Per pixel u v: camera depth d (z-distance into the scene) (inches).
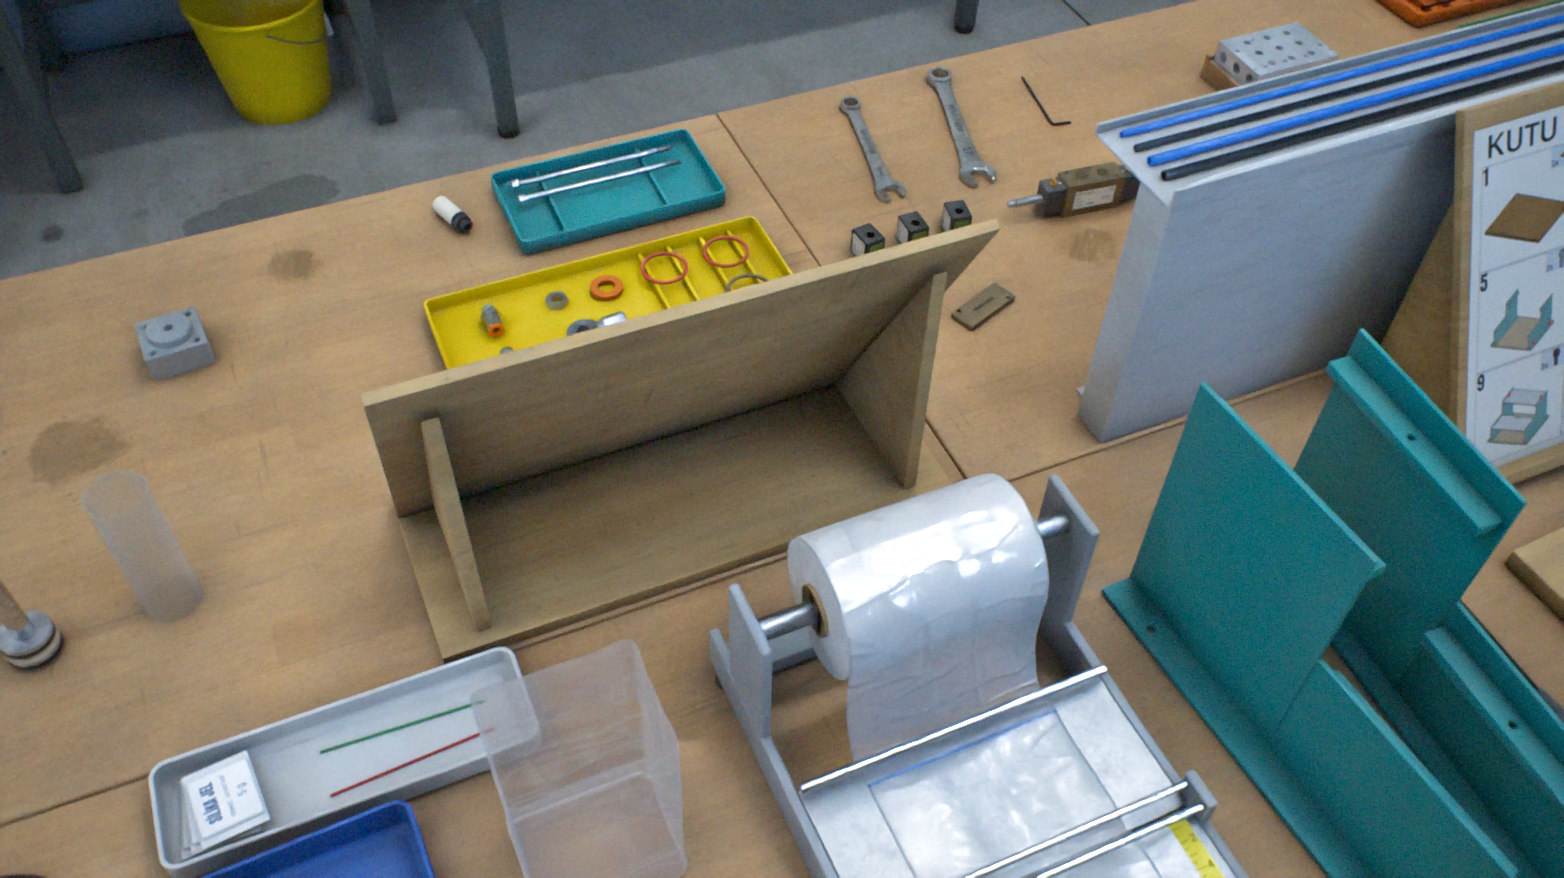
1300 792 37.85
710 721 39.12
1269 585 36.22
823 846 34.83
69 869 35.68
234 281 51.14
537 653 40.50
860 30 127.84
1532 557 43.04
